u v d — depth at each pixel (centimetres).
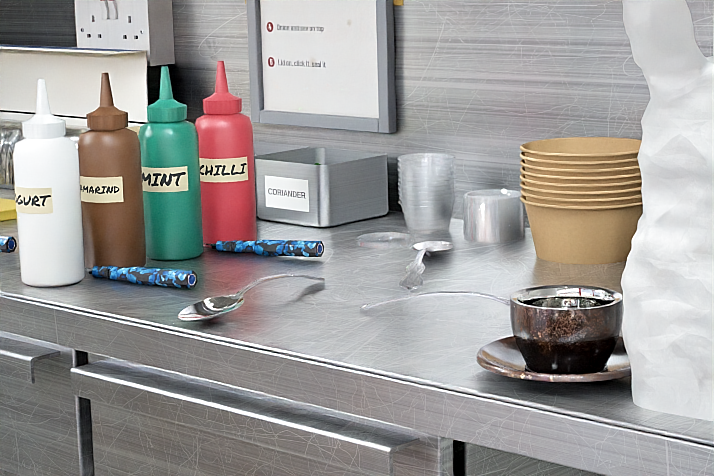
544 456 111.4
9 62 224.6
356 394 122.6
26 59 221.9
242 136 167.3
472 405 115.0
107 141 155.6
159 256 163.3
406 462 123.0
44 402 153.2
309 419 126.9
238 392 134.6
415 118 184.6
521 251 163.5
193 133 162.7
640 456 106.0
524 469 127.7
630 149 162.7
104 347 142.5
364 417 122.4
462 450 124.3
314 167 178.1
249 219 169.3
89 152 156.0
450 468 121.5
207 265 160.9
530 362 117.4
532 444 111.9
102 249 157.4
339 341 129.5
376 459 120.2
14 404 156.6
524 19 172.4
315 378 125.3
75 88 215.5
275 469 132.9
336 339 130.2
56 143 150.9
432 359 123.3
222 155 166.8
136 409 138.5
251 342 130.0
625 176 153.9
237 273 156.7
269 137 200.9
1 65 225.9
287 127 198.6
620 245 156.3
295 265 159.7
